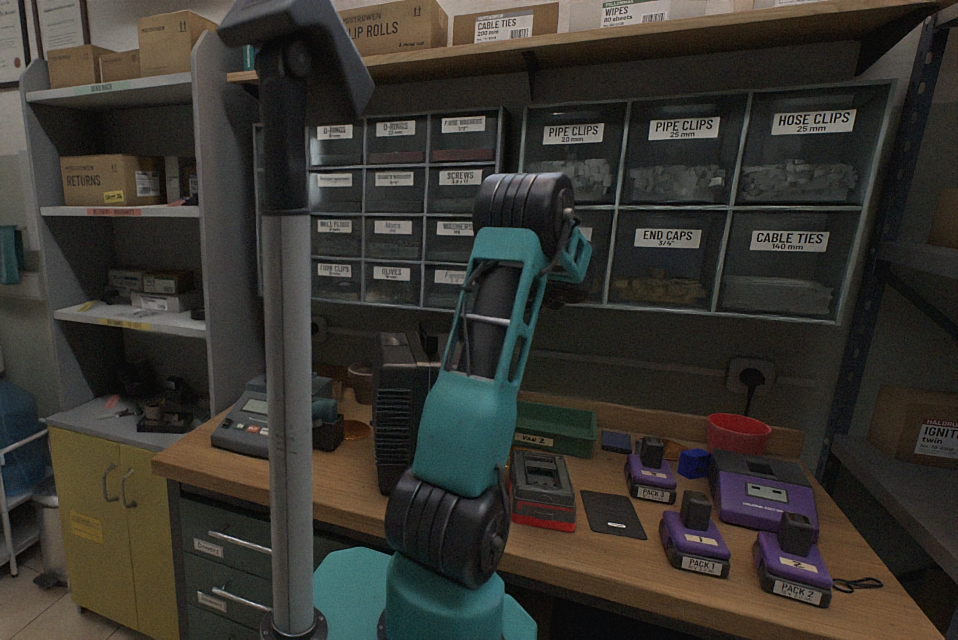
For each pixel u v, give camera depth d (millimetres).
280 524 654
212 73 1352
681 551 851
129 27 1724
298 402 614
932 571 1070
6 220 2184
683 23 936
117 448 1630
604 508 1012
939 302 1052
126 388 1922
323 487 1102
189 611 1319
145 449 1583
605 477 1123
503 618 732
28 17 1898
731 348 1216
